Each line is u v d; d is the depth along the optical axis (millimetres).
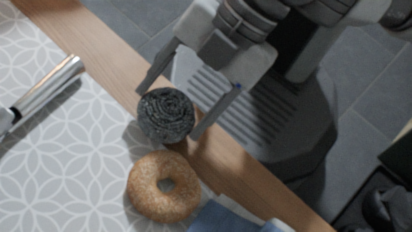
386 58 2029
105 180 698
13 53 765
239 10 628
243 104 1548
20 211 664
